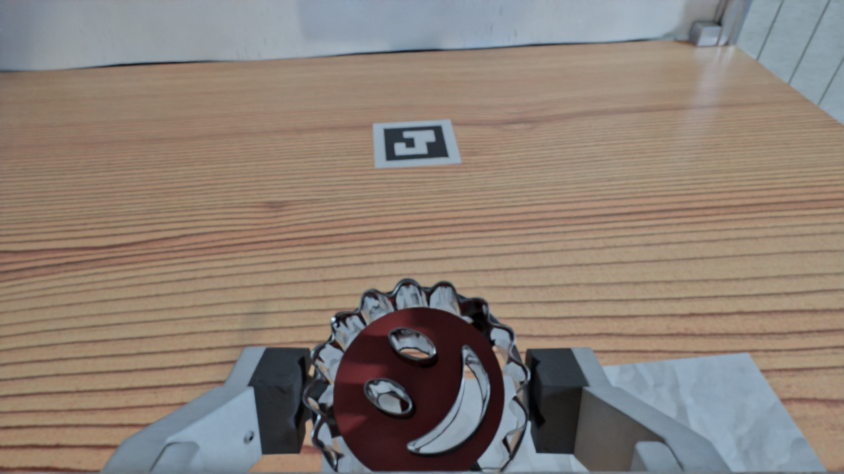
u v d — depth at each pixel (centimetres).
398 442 11.4
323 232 47.1
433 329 12.4
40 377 36.2
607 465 10.5
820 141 57.8
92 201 50.6
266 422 11.0
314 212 49.2
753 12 84.9
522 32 76.6
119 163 55.4
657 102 64.6
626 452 10.0
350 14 72.3
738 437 32.7
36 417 34.0
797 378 35.8
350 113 62.9
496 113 62.8
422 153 56.4
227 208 49.7
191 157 56.1
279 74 70.8
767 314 40.0
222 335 38.7
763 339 38.2
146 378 36.1
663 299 41.1
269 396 10.8
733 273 43.1
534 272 43.3
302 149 57.2
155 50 73.0
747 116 61.9
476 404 34.5
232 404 10.2
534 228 47.4
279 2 69.5
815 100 97.3
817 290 41.7
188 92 67.1
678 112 62.7
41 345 38.2
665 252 45.0
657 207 49.5
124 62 73.6
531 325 39.3
